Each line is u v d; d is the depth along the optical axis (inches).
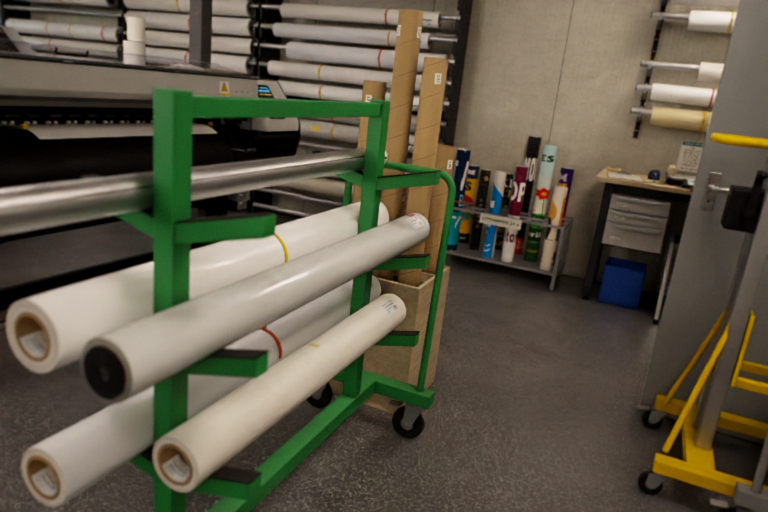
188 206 45.28
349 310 81.28
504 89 182.33
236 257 56.58
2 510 68.14
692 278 98.05
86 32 228.89
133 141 112.20
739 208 78.67
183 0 208.00
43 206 36.61
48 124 106.33
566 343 132.85
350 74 188.46
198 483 46.21
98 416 47.61
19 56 90.06
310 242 67.83
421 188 88.09
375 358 96.03
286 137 148.07
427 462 85.24
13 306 40.75
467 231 190.87
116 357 37.33
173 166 43.06
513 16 176.86
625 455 92.22
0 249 154.10
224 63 206.30
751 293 78.75
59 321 39.85
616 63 168.33
